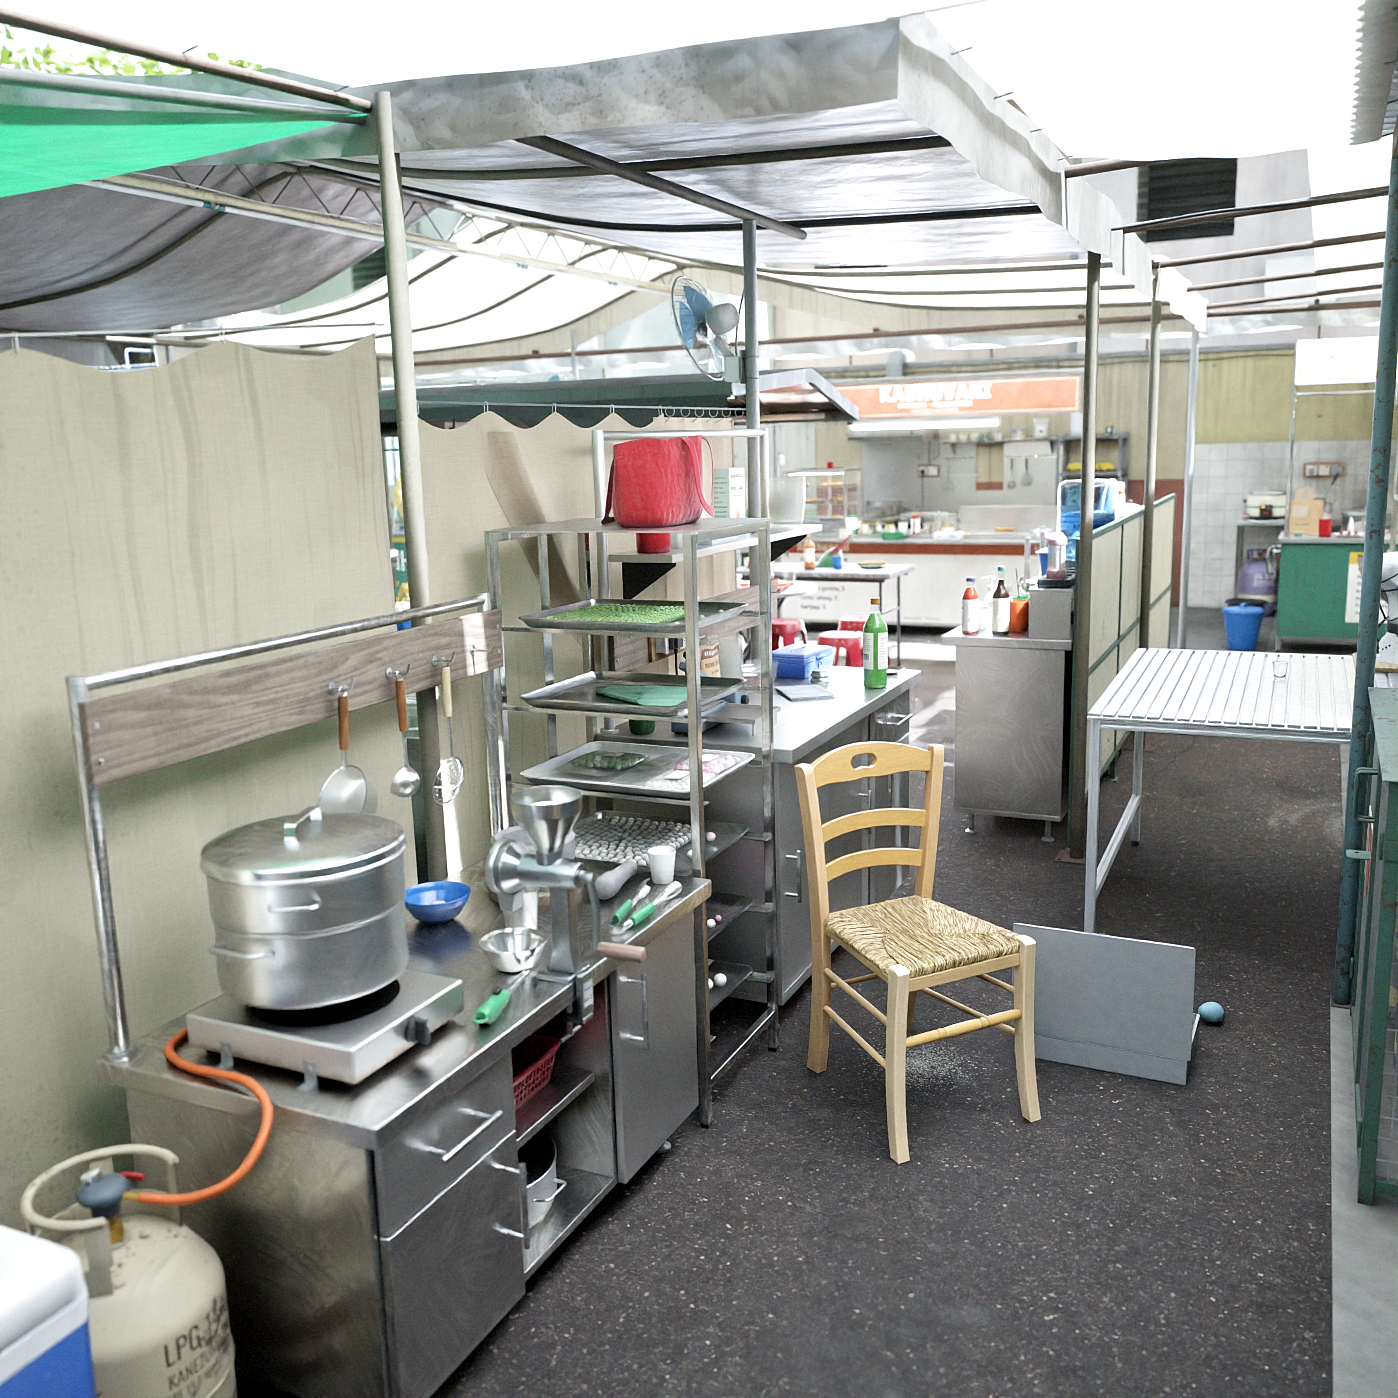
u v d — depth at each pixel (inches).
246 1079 82.50
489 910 114.00
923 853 136.10
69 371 88.17
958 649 211.97
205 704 91.65
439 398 216.52
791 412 253.83
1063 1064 138.10
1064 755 209.89
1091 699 218.63
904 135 141.33
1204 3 88.63
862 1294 102.01
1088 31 96.37
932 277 278.03
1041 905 184.48
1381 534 139.22
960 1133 125.02
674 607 134.47
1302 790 238.33
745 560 373.23
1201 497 474.66
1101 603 222.72
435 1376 86.97
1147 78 107.65
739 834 135.40
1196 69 104.33
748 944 145.42
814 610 444.88
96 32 88.05
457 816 129.34
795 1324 98.78
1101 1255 105.96
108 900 86.08
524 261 307.84
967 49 104.56
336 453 112.02
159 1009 97.78
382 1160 80.56
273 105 103.53
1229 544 473.57
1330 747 269.20
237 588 102.16
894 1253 107.00
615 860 128.99
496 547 125.86
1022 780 211.46
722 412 182.86
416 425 117.59
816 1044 136.48
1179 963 130.56
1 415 84.16
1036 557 409.97
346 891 83.56
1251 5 89.80
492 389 224.04
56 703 89.17
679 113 101.39
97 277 262.82
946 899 187.94
